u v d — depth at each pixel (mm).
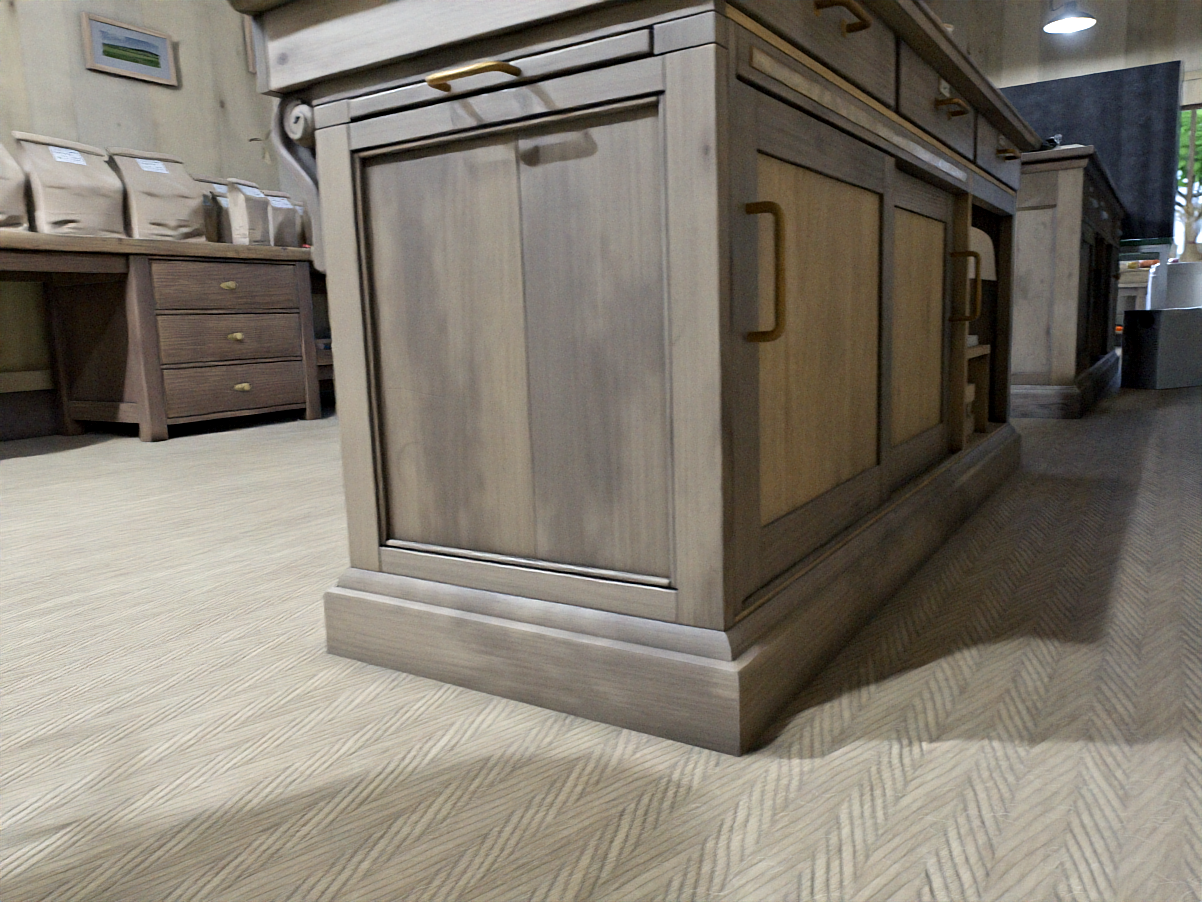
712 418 809
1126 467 2175
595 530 912
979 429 2047
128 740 897
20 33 3661
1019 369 3227
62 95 3808
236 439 3428
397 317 1020
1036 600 1220
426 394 1012
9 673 1090
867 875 639
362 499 1079
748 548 884
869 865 651
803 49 925
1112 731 840
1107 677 961
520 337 928
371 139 987
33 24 3700
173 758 855
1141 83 4942
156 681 1048
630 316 853
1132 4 7735
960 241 1703
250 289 3759
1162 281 5048
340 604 1091
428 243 978
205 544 1725
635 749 839
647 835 699
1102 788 742
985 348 1972
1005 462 2056
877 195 1219
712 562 830
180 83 4250
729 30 779
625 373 865
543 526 948
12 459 3083
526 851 683
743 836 693
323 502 2104
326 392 5037
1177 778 753
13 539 1830
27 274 3604
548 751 841
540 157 883
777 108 891
